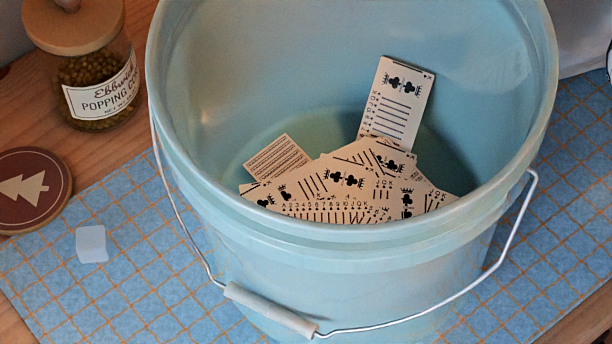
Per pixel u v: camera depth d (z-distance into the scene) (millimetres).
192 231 1143
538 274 1115
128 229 1146
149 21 1278
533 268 1118
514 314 1095
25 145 1201
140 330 1091
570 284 1109
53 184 1163
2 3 1190
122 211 1156
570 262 1121
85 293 1111
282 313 985
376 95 1133
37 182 1165
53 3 1103
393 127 1136
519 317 1093
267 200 1106
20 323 1102
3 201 1155
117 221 1150
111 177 1176
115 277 1119
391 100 1129
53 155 1182
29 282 1118
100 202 1161
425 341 1081
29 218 1143
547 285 1109
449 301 938
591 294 1108
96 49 1089
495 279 1112
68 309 1103
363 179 1118
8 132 1209
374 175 1120
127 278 1118
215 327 1092
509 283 1110
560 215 1146
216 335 1088
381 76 1126
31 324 1096
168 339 1086
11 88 1236
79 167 1187
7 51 1244
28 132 1209
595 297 1106
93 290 1112
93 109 1164
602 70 1231
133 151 1195
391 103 1130
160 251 1133
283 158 1150
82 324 1095
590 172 1170
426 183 1119
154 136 1008
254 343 1083
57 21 1092
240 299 995
